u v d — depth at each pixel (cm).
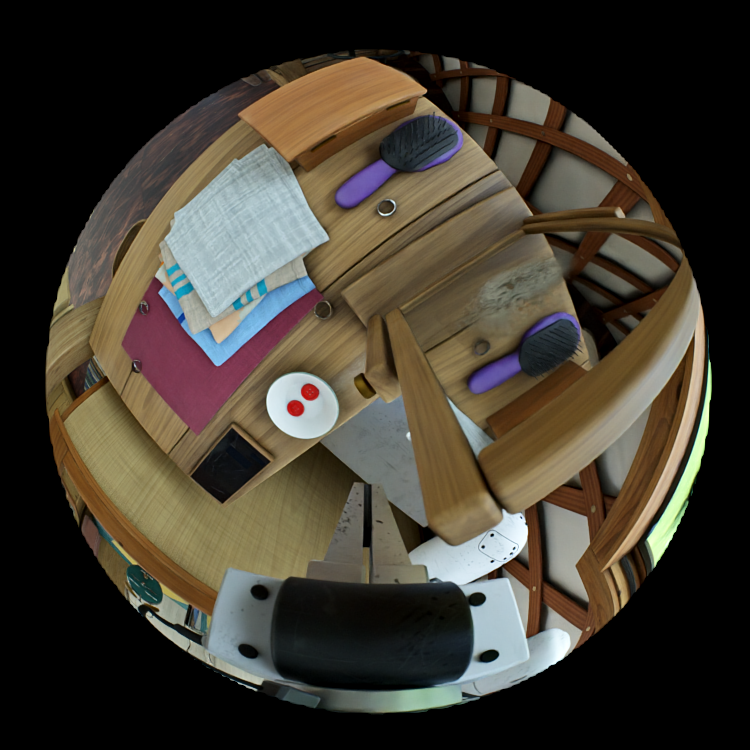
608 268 9.4
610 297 8.0
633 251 8.6
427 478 7.2
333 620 5.3
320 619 5.3
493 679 11.3
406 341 17.5
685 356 17.9
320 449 115.7
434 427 8.9
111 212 81.8
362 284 29.2
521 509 5.9
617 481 39.6
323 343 33.0
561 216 19.0
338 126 18.6
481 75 37.6
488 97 50.8
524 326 10.9
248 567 52.9
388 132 23.8
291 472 91.3
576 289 10.1
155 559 32.3
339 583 7.1
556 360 8.0
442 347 14.5
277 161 24.4
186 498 51.7
